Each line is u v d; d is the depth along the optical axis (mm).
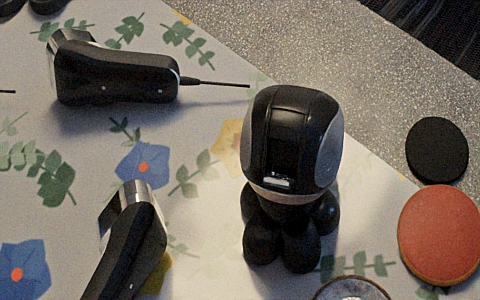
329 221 583
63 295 581
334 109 566
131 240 545
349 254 581
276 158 551
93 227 613
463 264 556
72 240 608
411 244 571
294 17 728
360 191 612
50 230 615
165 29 731
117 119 674
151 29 732
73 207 626
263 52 706
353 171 623
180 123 665
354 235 590
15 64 724
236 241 596
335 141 550
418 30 2038
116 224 553
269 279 576
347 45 703
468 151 621
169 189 628
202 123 663
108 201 626
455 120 645
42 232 614
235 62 699
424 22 2054
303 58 698
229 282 577
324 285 560
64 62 648
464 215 577
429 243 568
